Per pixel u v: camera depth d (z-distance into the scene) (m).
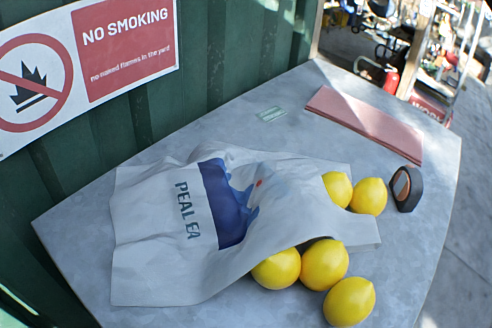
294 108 0.645
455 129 3.046
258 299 0.354
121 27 0.385
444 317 1.428
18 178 0.431
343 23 5.548
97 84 0.415
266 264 0.322
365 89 0.733
